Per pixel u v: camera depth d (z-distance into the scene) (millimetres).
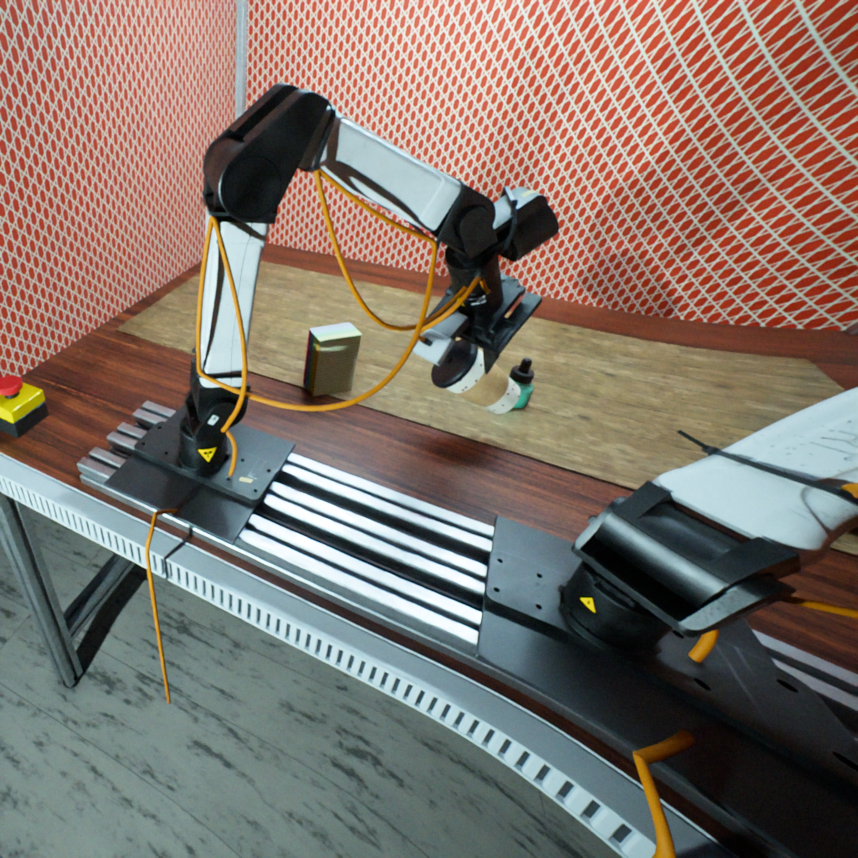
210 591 621
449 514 637
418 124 1192
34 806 1161
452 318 652
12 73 766
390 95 1190
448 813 1161
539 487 728
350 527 628
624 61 999
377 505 648
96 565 1654
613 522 464
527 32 1029
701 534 436
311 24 1194
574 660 488
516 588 535
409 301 1210
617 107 1025
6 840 1132
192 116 1203
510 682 505
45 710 1301
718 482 441
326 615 573
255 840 1112
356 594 553
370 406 877
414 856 1113
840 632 600
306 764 1210
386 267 1387
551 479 741
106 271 1084
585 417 855
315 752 1229
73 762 1214
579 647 498
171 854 1099
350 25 1158
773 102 977
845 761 468
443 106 1150
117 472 685
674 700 476
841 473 422
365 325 1114
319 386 889
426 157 1220
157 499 647
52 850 1115
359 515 667
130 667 1391
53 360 998
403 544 602
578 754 478
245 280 532
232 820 1133
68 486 729
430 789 1185
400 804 1163
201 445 642
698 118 1001
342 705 1314
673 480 453
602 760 479
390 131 1229
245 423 842
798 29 948
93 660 1405
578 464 763
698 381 944
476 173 1185
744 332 1092
